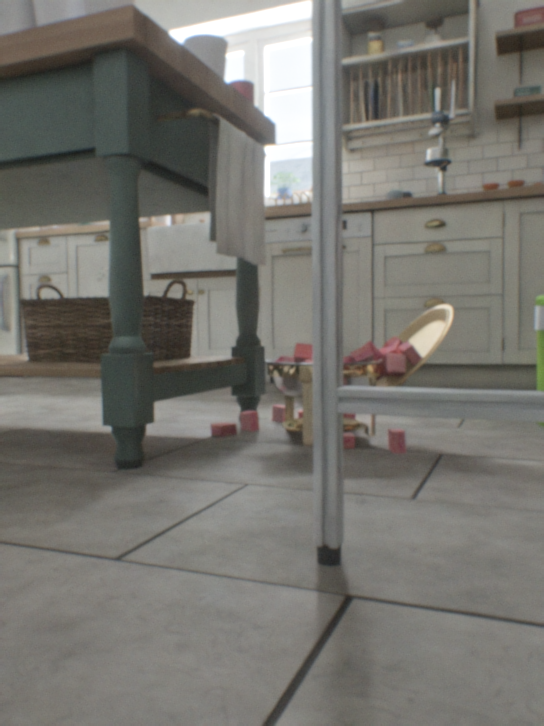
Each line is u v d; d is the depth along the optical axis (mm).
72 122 1318
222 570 747
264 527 907
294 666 531
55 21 1361
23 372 1382
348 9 3385
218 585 701
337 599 661
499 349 2867
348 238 3095
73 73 1311
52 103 1334
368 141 3547
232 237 1473
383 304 3055
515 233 2819
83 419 2050
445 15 3427
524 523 914
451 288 2933
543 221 2781
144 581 714
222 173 1411
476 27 3321
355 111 3667
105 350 1600
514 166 3354
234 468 1296
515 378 2901
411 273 3006
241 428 1800
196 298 3438
